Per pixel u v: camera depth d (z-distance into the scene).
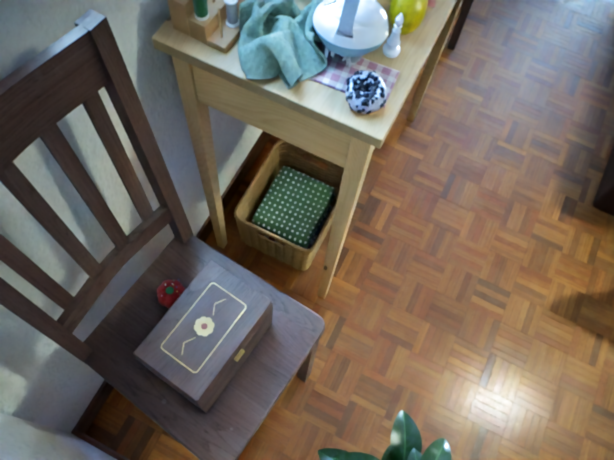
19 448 0.688
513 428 1.366
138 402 0.890
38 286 0.738
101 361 0.914
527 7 1.941
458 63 1.825
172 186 0.863
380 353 1.425
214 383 0.802
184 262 0.990
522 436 1.359
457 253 1.548
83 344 0.880
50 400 1.078
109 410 1.337
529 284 1.521
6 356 0.864
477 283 1.516
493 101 1.768
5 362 0.869
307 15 0.787
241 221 1.374
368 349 1.427
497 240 1.571
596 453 1.351
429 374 1.409
